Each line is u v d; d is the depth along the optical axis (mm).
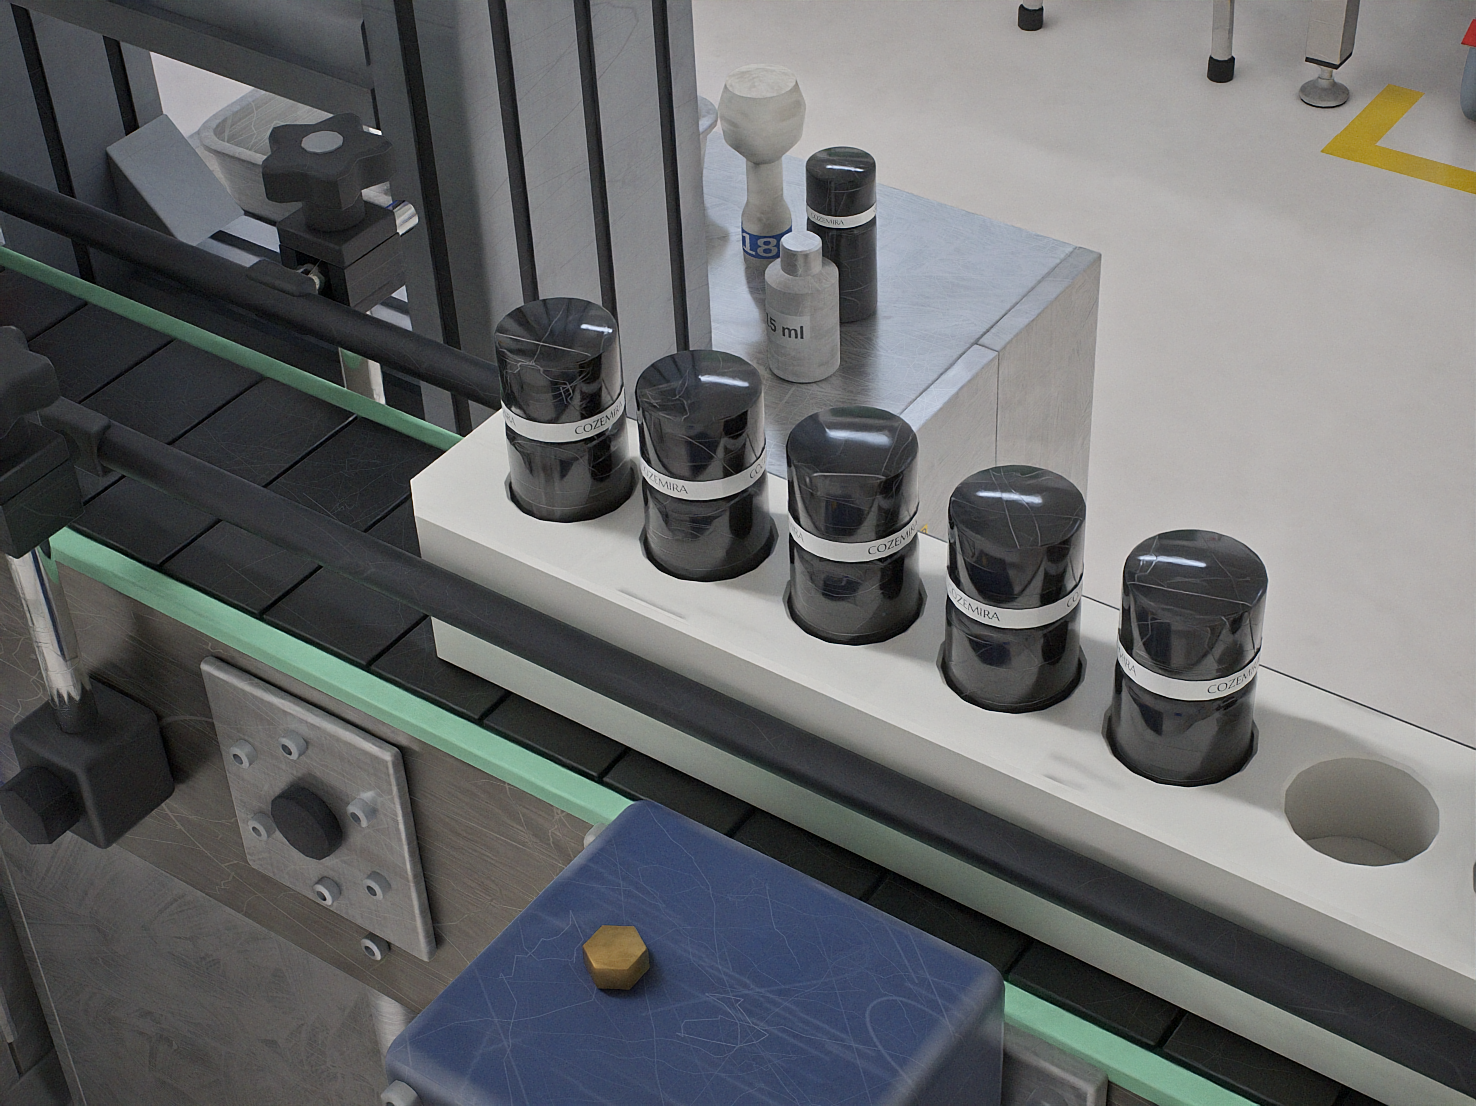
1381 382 2148
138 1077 1304
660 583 576
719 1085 493
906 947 519
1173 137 2489
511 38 763
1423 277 2273
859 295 1039
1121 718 520
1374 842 537
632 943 514
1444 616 1906
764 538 581
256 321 1039
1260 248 2323
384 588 604
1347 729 529
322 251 707
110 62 1021
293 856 689
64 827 693
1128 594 500
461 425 850
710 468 557
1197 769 517
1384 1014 482
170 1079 1279
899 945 519
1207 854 503
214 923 1142
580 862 543
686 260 892
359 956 711
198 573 666
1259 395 2141
